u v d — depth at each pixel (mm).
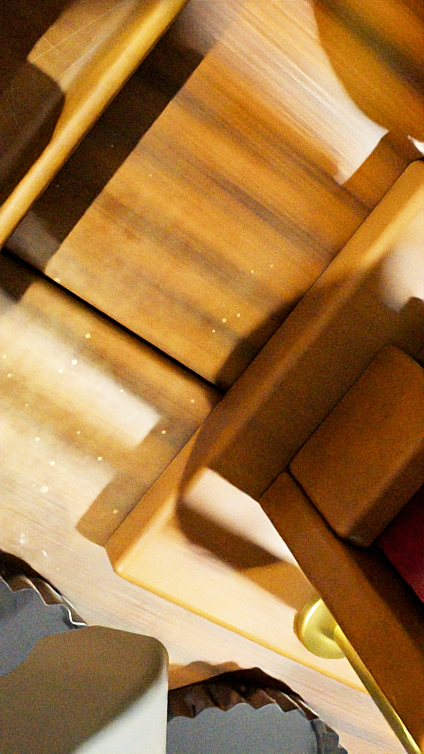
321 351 315
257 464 325
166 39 279
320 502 305
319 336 312
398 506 294
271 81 293
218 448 319
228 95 291
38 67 265
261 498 327
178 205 300
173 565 331
